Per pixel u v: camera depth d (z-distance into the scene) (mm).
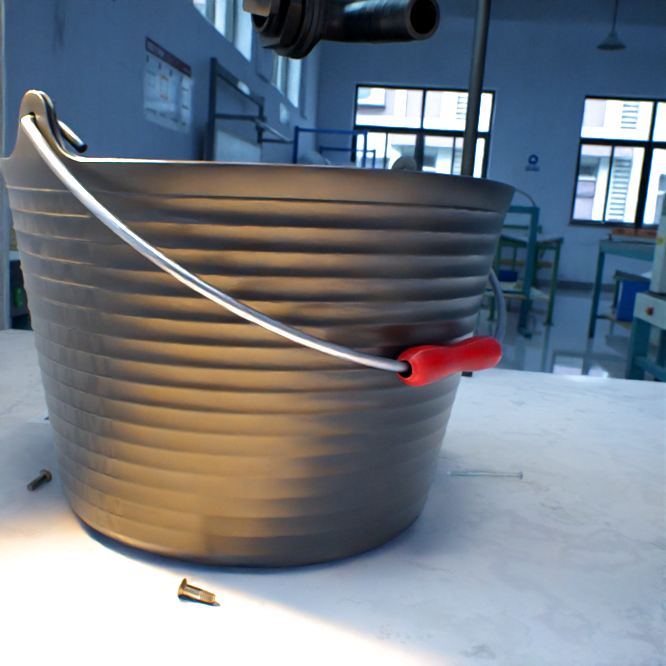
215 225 347
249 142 5628
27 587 386
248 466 390
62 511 481
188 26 4316
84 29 2980
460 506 534
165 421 385
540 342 5698
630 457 676
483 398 860
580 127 10217
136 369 381
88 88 3064
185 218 348
